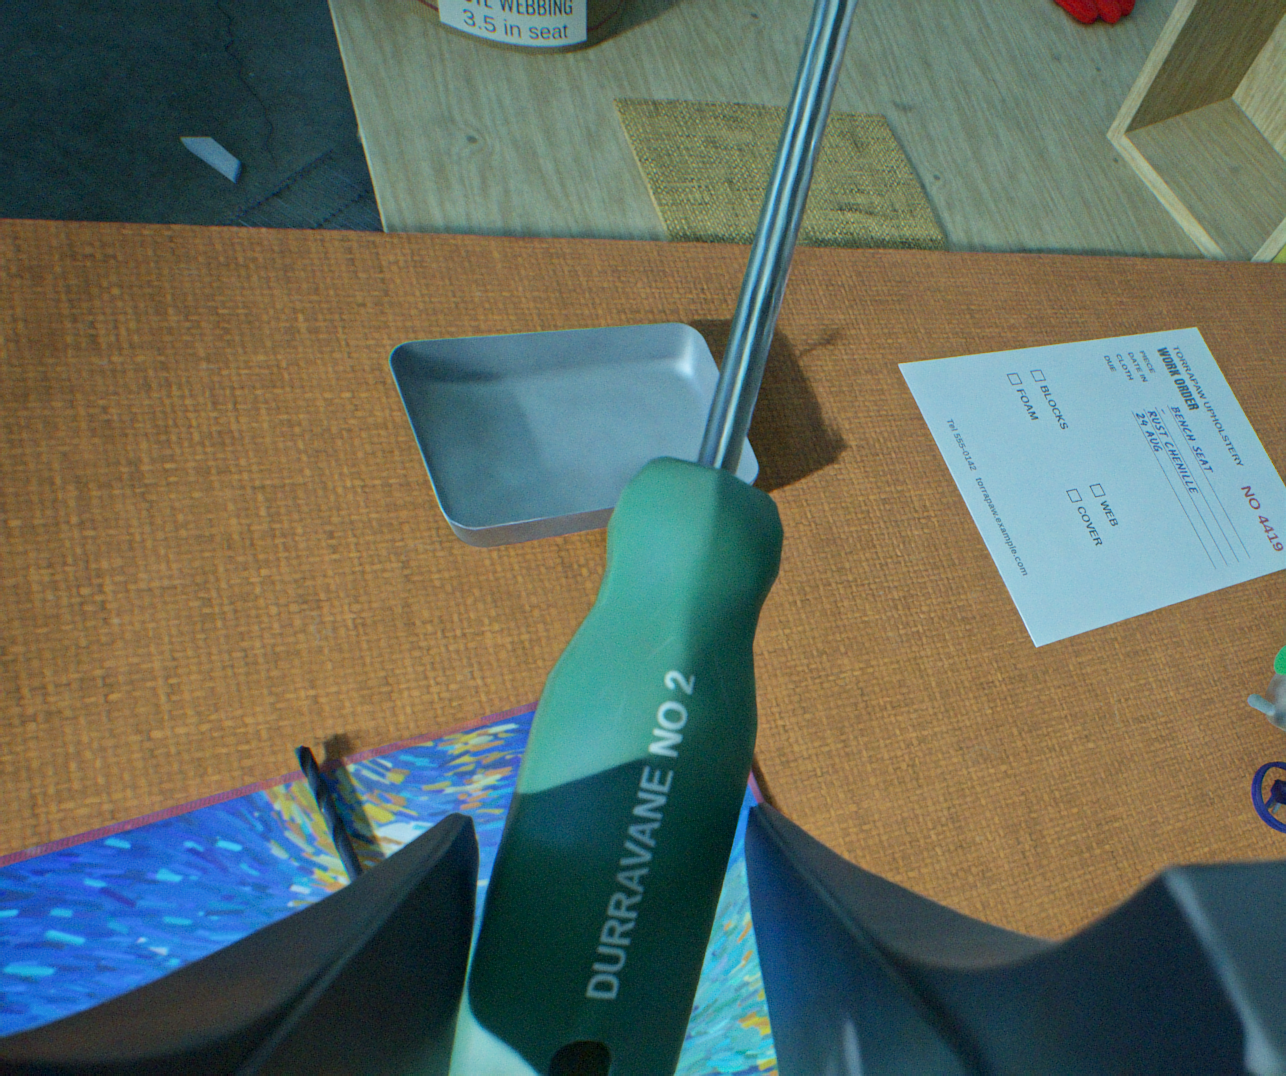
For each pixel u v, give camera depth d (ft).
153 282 1.478
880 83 3.018
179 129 4.592
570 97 2.525
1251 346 2.491
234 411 1.458
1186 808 1.894
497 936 0.412
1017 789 1.760
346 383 1.540
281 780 1.306
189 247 1.518
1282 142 3.648
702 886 0.451
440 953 0.362
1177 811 1.883
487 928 0.415
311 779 1.302
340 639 1.405
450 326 1.643
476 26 2.416
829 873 0.351
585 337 1.644
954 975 0.222
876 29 3.101
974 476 1.974
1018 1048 0.191
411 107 2.328
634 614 0.431
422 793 1.367
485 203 2.315
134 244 1.487
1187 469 2.231
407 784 1.363
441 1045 0.371
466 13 2.386
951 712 1.762
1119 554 2.055
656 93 2.645
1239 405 2.385
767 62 2.855
